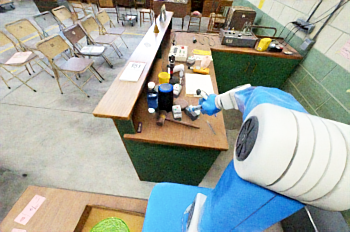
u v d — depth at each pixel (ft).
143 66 2.832
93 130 6.044
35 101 7.018
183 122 2.686
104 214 2.118
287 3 6.530
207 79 3.852
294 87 5.598
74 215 2.111
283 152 0.399
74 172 4.842
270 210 0.563
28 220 2.041
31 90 7.551
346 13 4.034
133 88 2.391
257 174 0.443
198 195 1.214
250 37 5.431
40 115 6.438
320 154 0.382
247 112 0.796
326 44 4.510
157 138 2.510
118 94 2.266
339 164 0.371
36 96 7.262
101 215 2.108
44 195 2.263
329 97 4.247
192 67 4.152
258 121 0.501
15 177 4.636
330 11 4.495
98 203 2.230
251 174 0.456
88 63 6.845
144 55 3.232
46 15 8.620
